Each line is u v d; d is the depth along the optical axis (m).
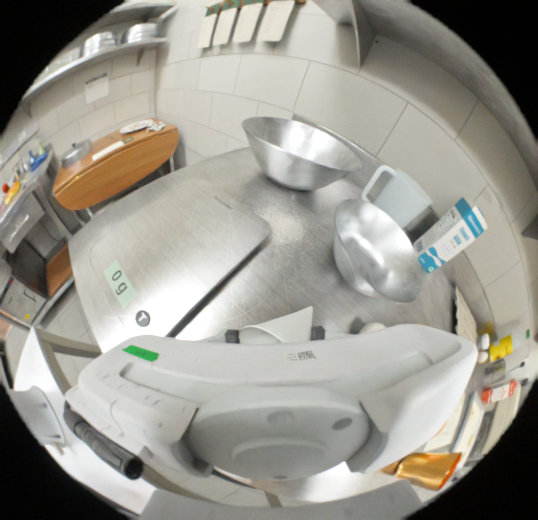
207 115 0.621
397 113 0.236
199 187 0.244
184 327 0.158
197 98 0.571
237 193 0.280
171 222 0.199
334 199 0.344
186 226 0.201
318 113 0.375
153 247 0.175
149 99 0.709
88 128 0.471
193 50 0.338
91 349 0.301
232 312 0.180
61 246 0.694
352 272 0.176
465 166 0.176
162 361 0.063
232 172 0.312
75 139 0.431
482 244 0.216
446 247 0.245
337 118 0.353
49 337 0.136
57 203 0.565
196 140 0.791
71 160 0.396
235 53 0.315
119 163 0.589
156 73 0.536
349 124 0.345
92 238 0.171
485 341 0.195
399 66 0.129
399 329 0.082
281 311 0.193
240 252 0.200
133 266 0.157
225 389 0.053
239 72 0.382
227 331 0.133
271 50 0.266
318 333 0.123
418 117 0.202
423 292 0.274
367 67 0.186
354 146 0.361
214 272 0.180
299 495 0.057
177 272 0.169
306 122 0.397
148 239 0.179
